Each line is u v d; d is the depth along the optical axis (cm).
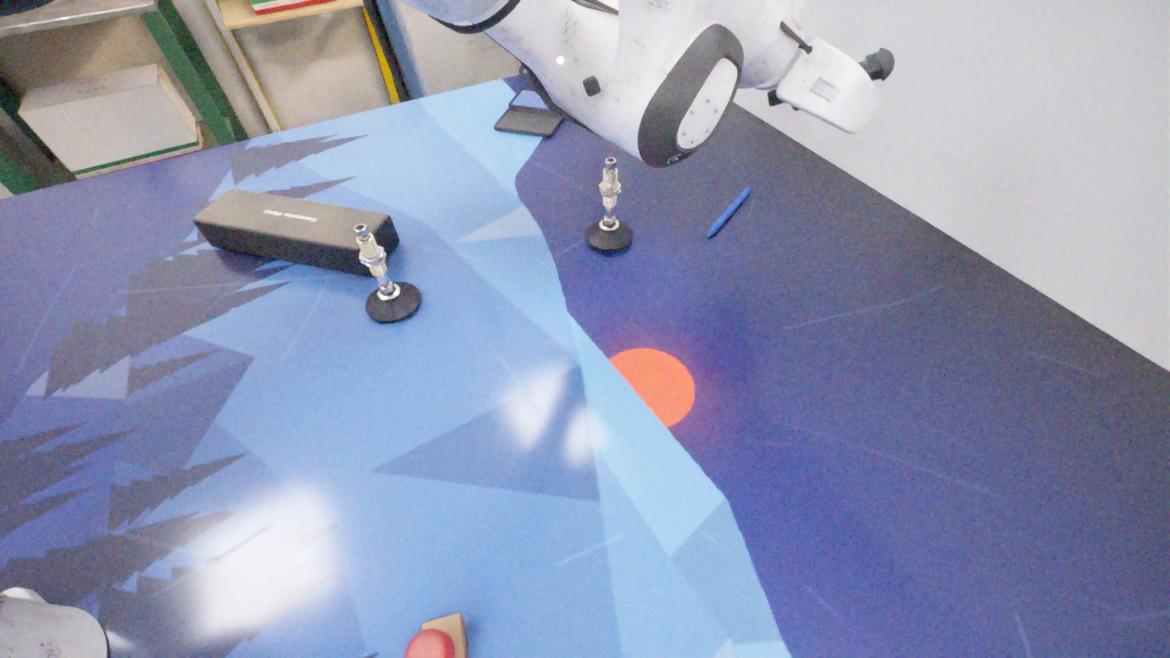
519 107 94.0
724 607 40.3
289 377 55.8
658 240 70.1
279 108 220.9
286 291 64.8
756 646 38.5
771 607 40.2
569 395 53.7
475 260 68.1
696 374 55.2
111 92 164.5
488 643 39.0
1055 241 59.0
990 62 58.1
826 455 48.7
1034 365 55.2
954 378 54.3
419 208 76.0
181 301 63.9
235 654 38.8
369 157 85.7
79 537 44.8
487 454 49.4
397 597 41.2
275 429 51.6
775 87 49.5
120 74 173.6
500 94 100.4
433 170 82.7
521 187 79.1
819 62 45.5
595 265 67.0
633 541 43.7
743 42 39.9
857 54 71.6
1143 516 44.4
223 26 190.5
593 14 42.6
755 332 59.0
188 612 40.7
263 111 215.0
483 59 250.8
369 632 39.6
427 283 65.3
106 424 52.3
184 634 39.7
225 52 199.1
